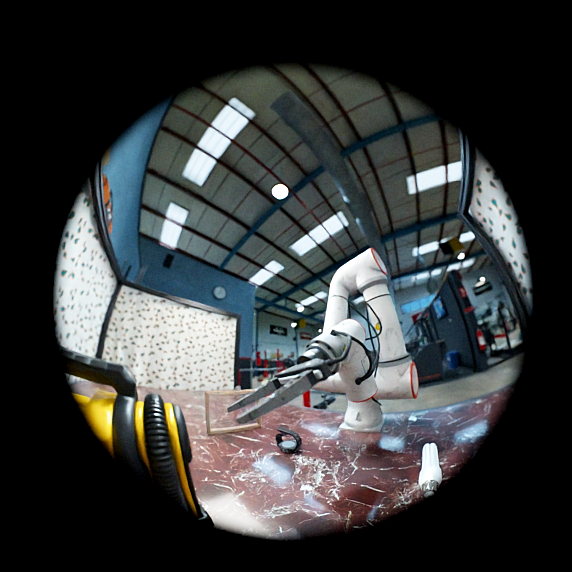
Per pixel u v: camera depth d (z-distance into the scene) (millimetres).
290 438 340
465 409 174
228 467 176
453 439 110
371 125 1977
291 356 13681
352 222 5695
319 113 1877
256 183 3864
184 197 3549
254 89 1149
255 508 77
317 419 484
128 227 1061
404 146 2257
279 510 77
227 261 6442
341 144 2711
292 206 4845
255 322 11726
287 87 1203
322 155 2021
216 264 7007
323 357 217
